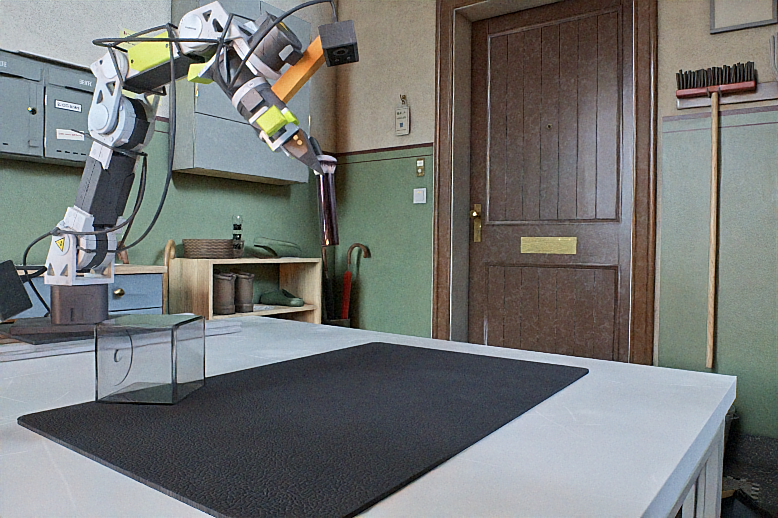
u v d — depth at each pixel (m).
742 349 2.241
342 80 3.458
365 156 3.356
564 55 2.862
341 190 3.467
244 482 0.354
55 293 0.821
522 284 3.009
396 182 3.227
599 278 2.774
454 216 3.040
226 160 2.565
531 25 2.954
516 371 0.692
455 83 3.021
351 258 3.426
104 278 0.876
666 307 2.408
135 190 2.426
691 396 0.590
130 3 2.382
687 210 2.356
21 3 2.031
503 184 3.067
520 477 0.377
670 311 2.399
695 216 2.338
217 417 0.489
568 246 2.853
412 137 3.163
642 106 2.445
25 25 2.046
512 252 3.036
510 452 0.424
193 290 2.448
